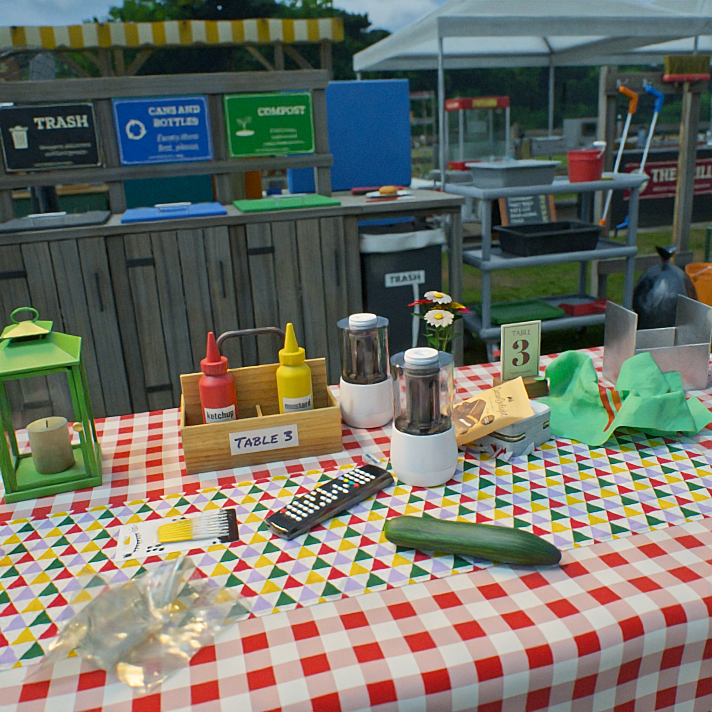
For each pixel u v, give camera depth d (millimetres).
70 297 2895
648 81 3919
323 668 614
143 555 804
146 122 3248
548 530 812
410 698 593
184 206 3315
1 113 3076
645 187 7872
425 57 9763
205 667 627
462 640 639
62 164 3202
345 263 3197
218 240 2993
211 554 801
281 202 3231
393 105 4150
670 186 7956
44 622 697
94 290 2913
